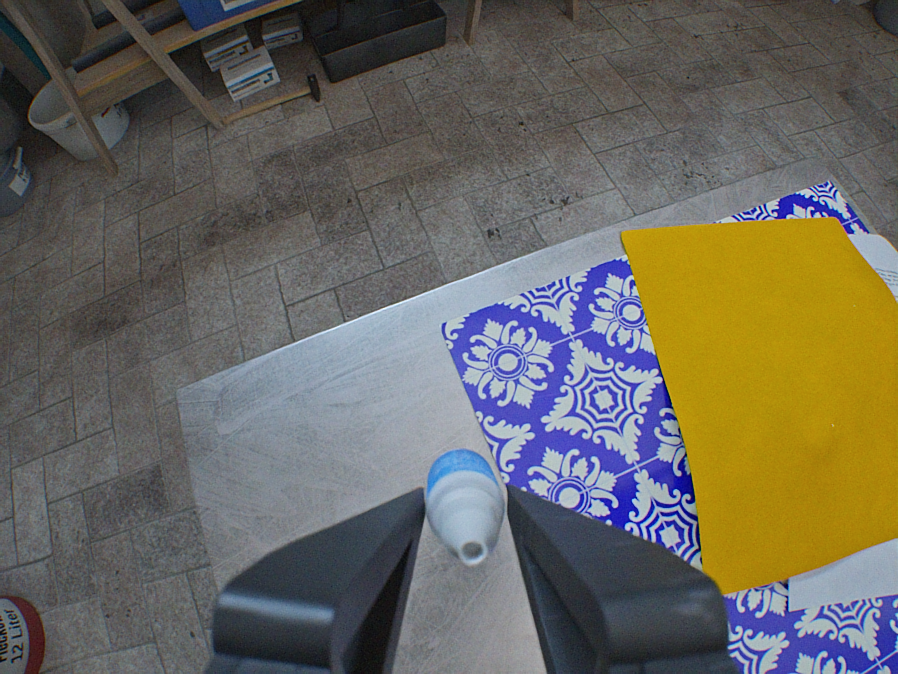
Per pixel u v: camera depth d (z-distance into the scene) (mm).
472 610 273
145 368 1008
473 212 1122
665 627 60
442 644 266
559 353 328
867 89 1284
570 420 311
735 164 1157
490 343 333
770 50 1350
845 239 350
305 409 326
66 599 809
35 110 1153
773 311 316
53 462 927
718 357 311
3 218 1235
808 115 1230
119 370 1009
